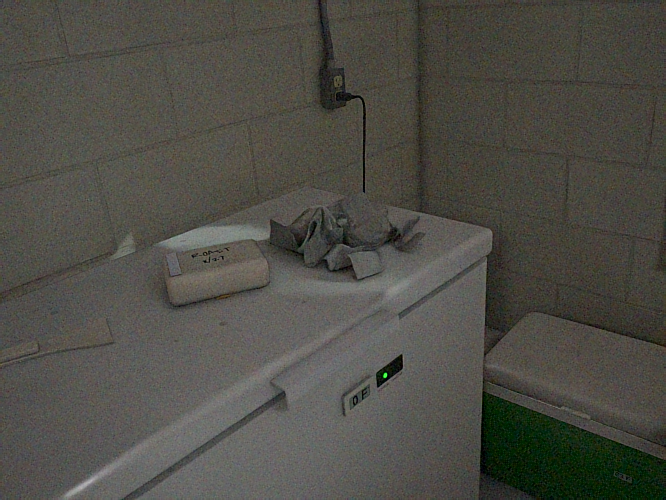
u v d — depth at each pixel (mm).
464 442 1322
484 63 1770
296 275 1050
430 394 1154
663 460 1328
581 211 1723
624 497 1433
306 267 1077
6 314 1000
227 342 867
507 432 1592
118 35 1201
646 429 1328
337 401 938
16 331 945
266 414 824
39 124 1132
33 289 1198
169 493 729
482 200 1944
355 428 993
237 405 773
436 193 2064
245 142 1496
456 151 1947
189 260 1007
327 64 1609
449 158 1975
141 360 841
